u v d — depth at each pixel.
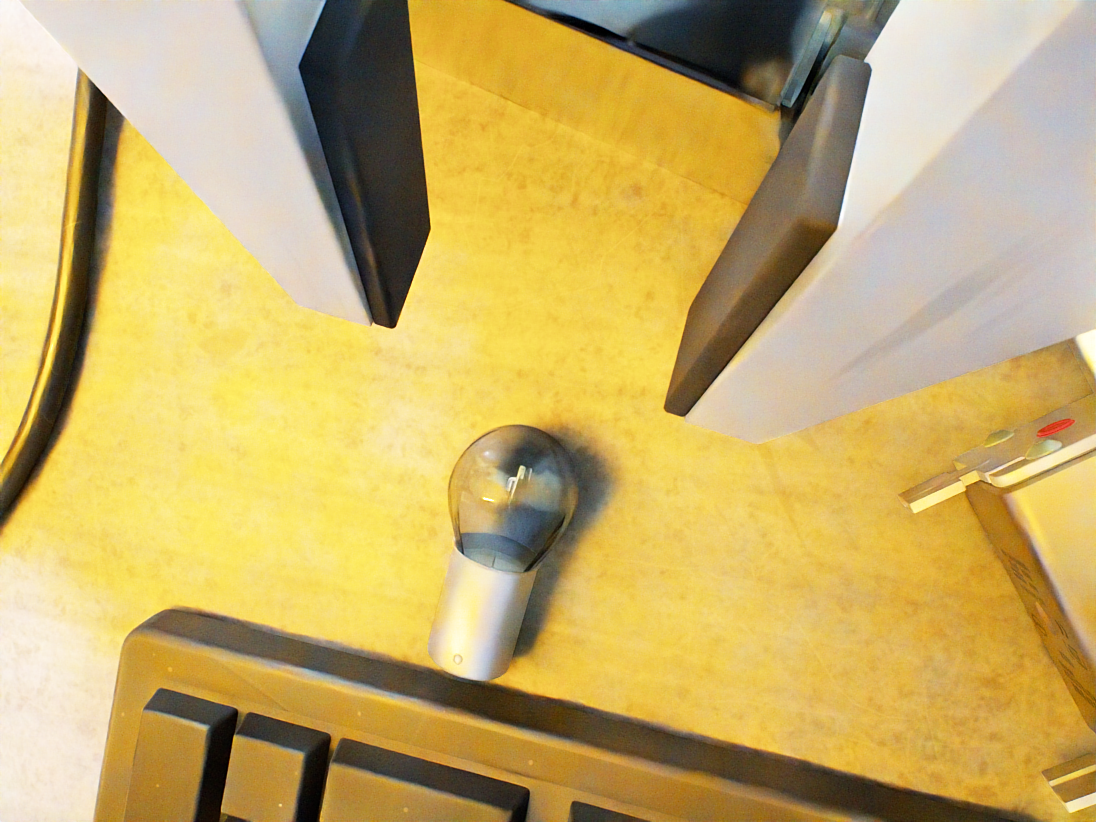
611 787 0.154
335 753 0.159
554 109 0.138
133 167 0.181
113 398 0.186
